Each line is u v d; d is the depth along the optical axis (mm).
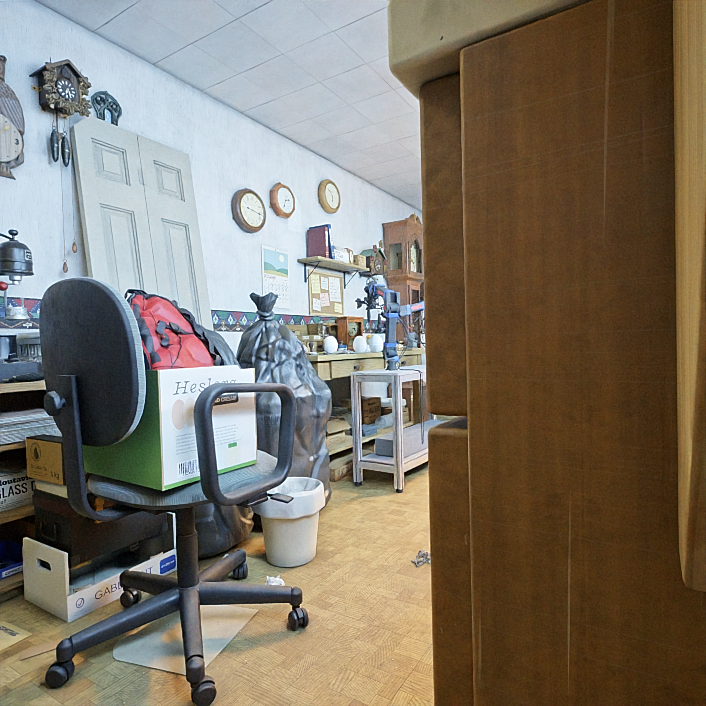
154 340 1174
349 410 3620
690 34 68
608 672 129
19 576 1580
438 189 161
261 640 1295
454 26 145
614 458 127
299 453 2138
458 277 159
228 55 2358
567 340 132
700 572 97
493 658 146
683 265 89
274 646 1267
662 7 118
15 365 1541
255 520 2060
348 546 1886
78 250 2099
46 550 1457
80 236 2107
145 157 2327
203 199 2689
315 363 2557
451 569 164
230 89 2669
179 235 2428
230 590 1332
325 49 2333
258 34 2206
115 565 1764
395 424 2545
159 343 1183
